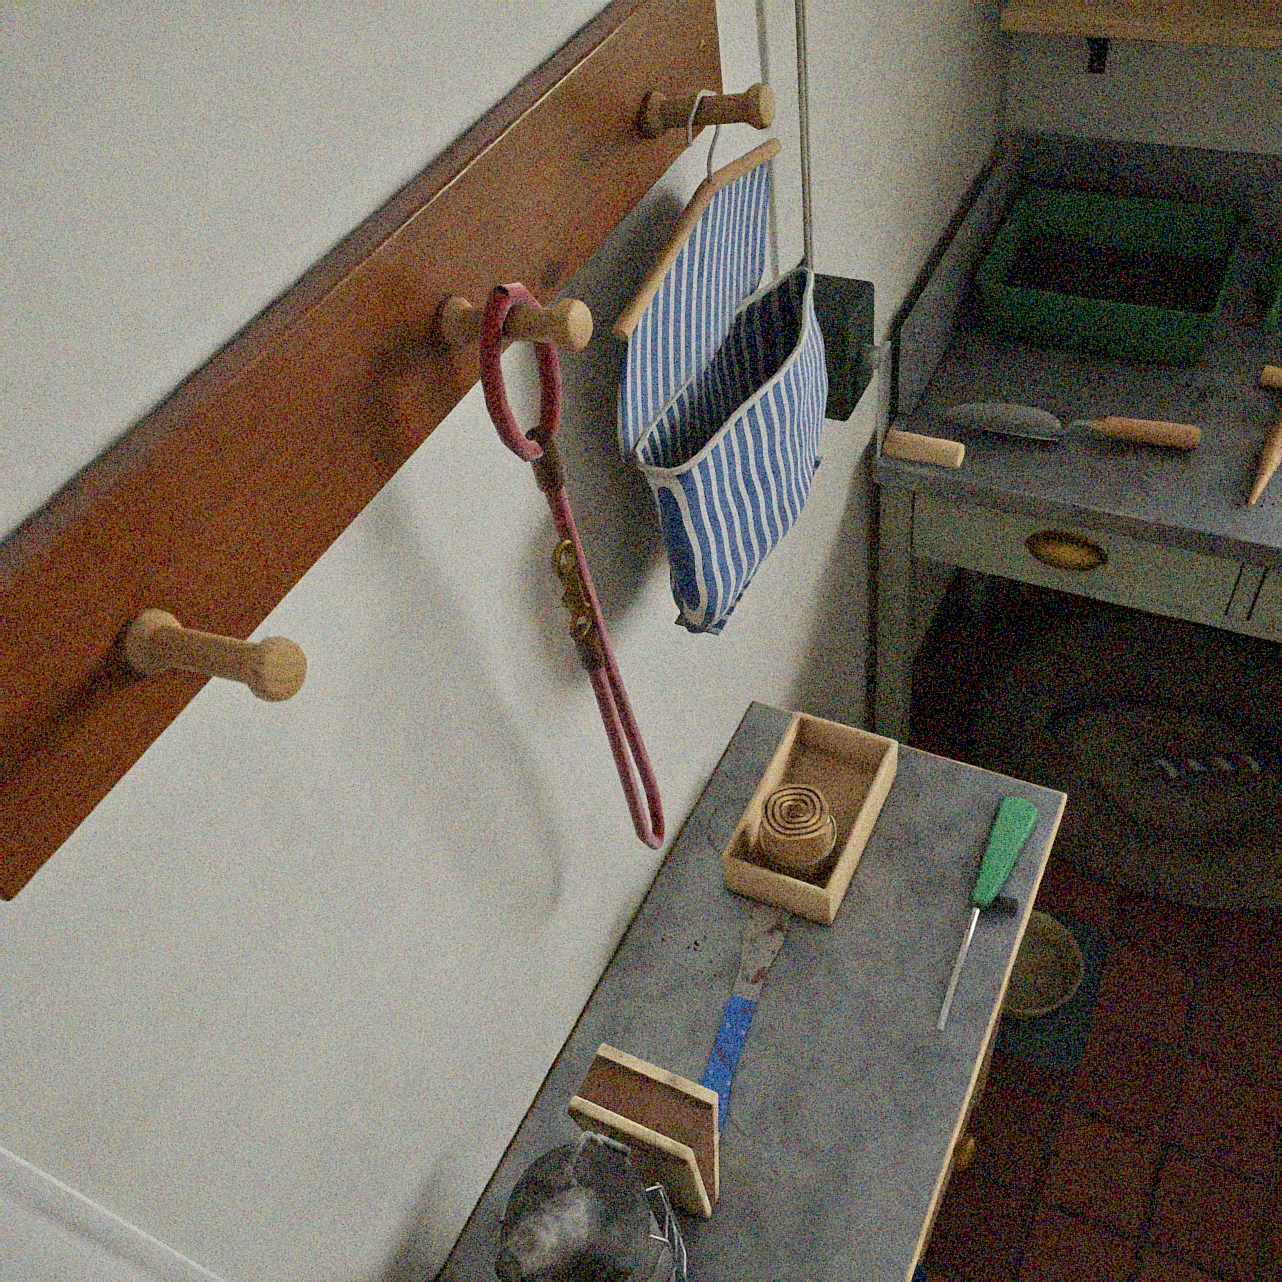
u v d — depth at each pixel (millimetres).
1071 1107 1814
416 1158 909
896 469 1477
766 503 914
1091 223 1699
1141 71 1597
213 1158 676
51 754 470
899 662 1801
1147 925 1989
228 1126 681
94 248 455
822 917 1156
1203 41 1357
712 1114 912
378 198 588
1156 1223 1694
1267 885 1896
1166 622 2161
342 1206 825
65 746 476
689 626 944
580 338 589
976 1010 1092
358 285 557
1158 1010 1893
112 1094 587
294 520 561
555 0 676
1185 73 1575
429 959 842
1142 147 1651
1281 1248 1655
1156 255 1688
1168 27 1363
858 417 1454
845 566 1588
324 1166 789
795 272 956
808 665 1551
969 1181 1761
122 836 548
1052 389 1535
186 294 499
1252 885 1904
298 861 673
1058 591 2352
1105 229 1696
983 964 1120
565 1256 777
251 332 525
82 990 551
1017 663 2141
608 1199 810
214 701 578
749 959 1149
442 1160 952
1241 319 1583
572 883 1039
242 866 630
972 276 1641
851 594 1658
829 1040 1090
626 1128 897
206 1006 634
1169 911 2001
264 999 679
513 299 598
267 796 634
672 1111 905
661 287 776
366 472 599
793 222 1092
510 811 894
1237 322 1579
